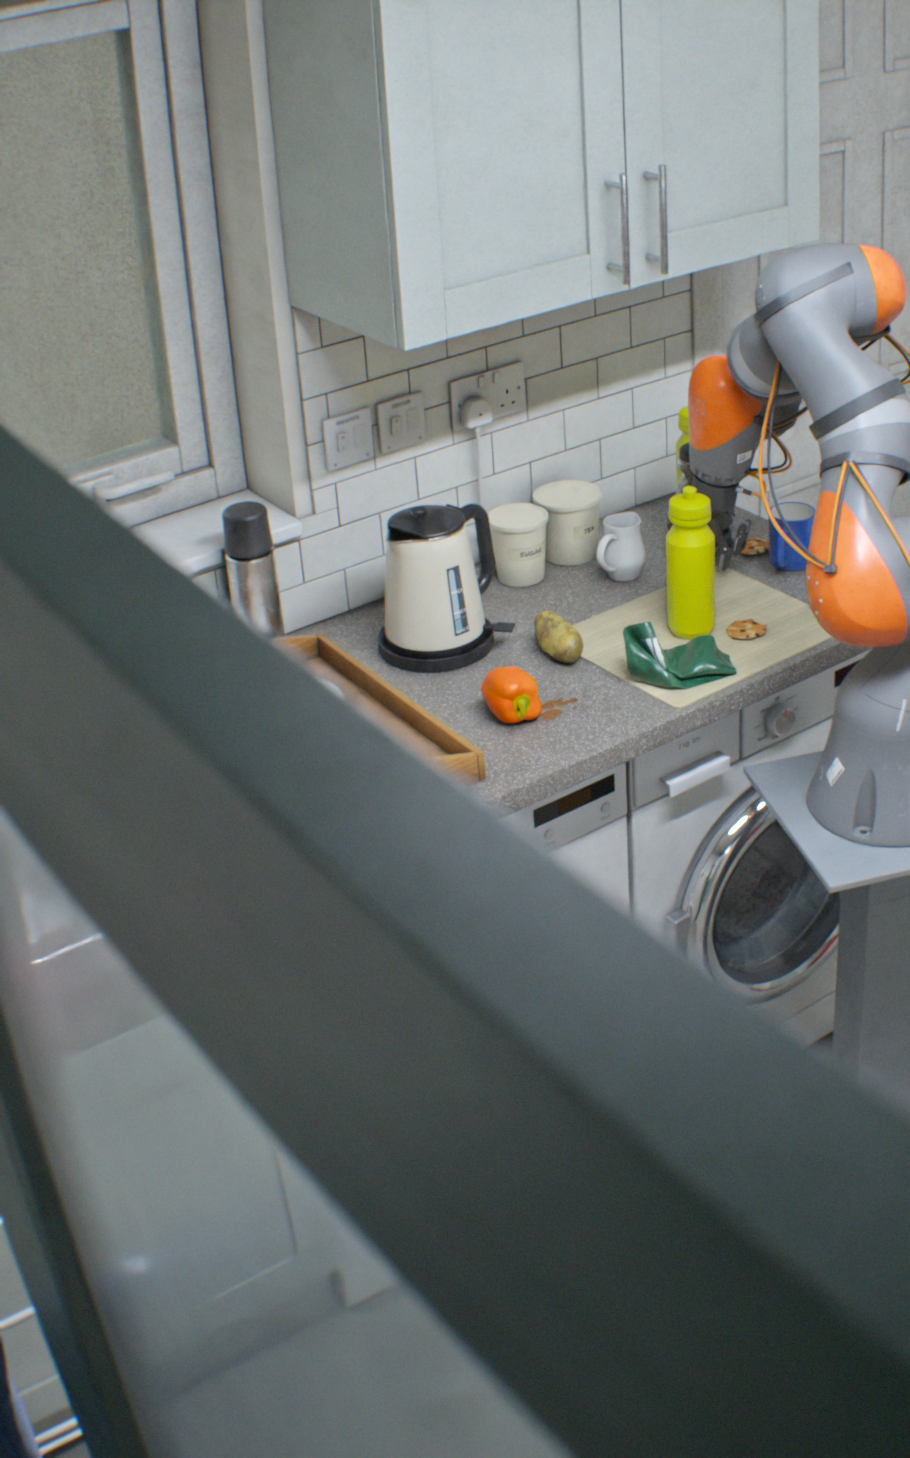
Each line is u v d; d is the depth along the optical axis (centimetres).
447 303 250.7
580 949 33.3
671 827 284.4
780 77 275.1
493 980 32.6
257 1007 42.7
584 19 247.1
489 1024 31.8
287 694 42.0
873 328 252.1
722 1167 28.1
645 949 33.2
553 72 248.2
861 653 288.3
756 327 263.4
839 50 328.0
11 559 49.2
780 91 276.2
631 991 32.2
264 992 41.8
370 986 36.0
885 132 342.8
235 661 43.5
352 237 250.2
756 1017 31.4
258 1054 44.0
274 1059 43.0
